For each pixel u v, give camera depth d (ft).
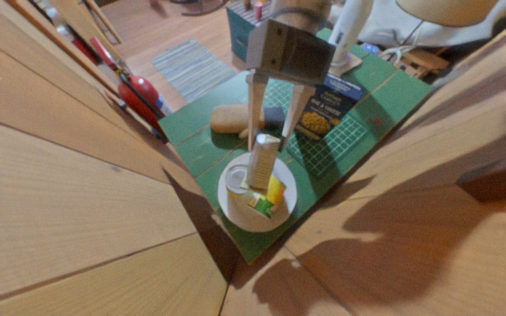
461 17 1.649
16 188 0.498
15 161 0.545
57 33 1.566
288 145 1.650
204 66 5.891
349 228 0.763
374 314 0.364
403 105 1.820
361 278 0.473
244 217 1.336
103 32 7.119
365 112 1.798
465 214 0.404
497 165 0.355
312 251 0.839
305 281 0.662
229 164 1.520
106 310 0.501
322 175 1.503
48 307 0.397
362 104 1.847
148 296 0.663
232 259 2.082
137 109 2.088
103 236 0.659
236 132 1.676
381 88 1.939
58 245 0.500
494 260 0.290
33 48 1.108
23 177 0.536
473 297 0.271
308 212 1.583
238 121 1.635
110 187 0.892
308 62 0.546
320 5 0.494
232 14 4.740
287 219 1.364
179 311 0.756
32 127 0.693
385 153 1.361
